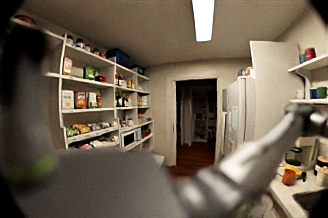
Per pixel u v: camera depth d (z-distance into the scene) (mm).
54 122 795
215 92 4044
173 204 80
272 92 843
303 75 657
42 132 89
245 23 934
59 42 728
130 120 1762
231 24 996
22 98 65
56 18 712
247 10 749
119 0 710
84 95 1013
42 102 98
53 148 99
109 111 1440
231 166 166
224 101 1639
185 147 3527
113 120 1422
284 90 797
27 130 69
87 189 89
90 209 66
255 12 745
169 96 2328
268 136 217
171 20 1019
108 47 1503
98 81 1189
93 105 1116
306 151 560
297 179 478
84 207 66
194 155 2912
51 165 90
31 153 69
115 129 1346
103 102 1474
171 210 73
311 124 198
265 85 864
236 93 1049
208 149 3261
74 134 827
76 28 947
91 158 156
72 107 889
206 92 4490
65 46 762
